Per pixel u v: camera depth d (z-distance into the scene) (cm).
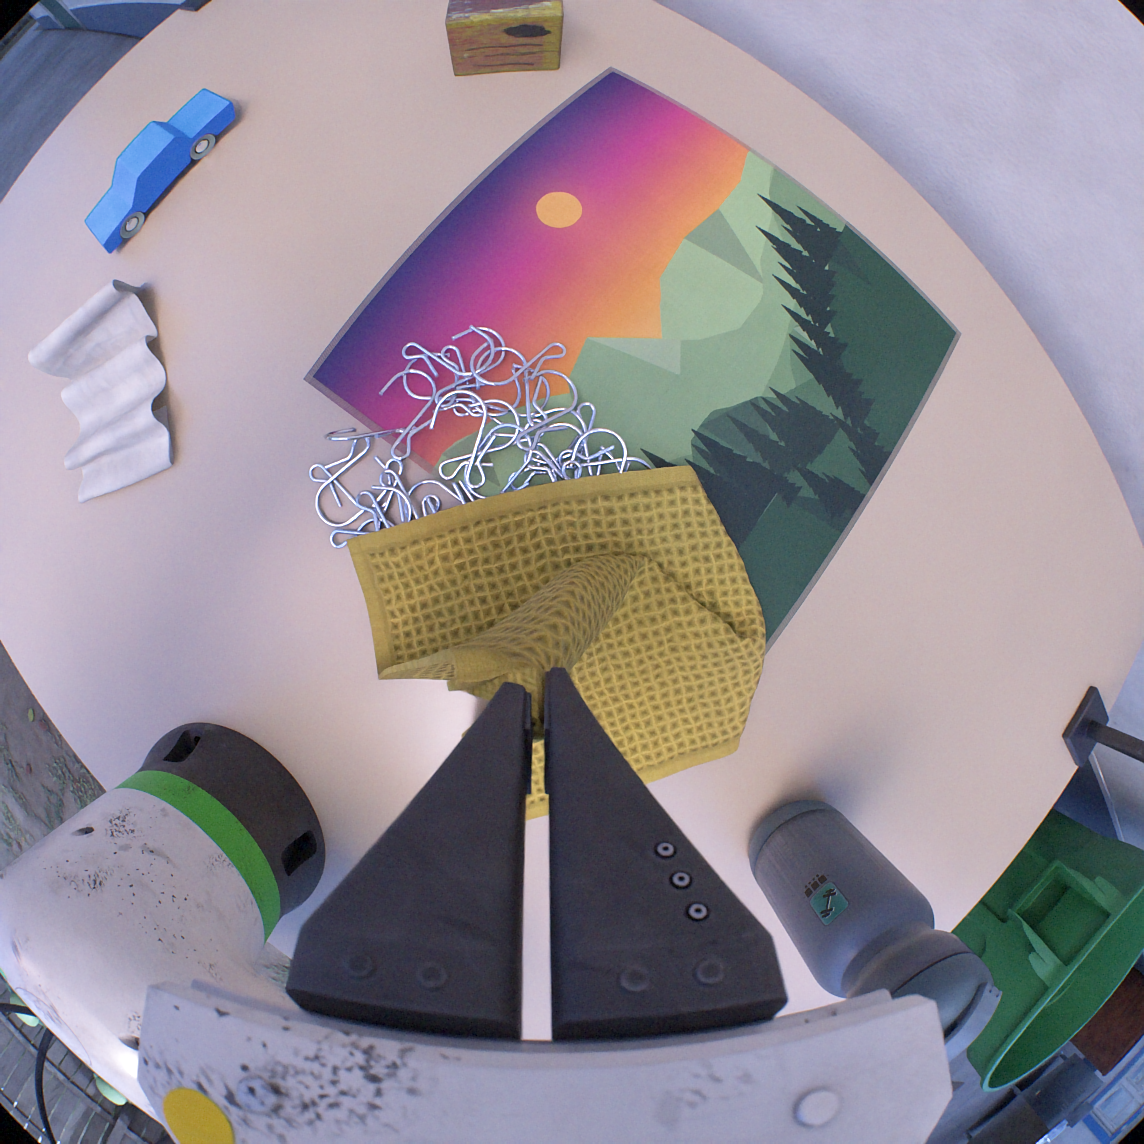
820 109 31.6
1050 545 36.1
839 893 24.7
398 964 6.4
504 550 32.2
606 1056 5.1
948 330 33.7
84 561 31.2
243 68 27.8
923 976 16.7
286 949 34.9
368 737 33.8
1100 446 39.7
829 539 34.3
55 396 29.7
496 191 31.0
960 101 23.4
